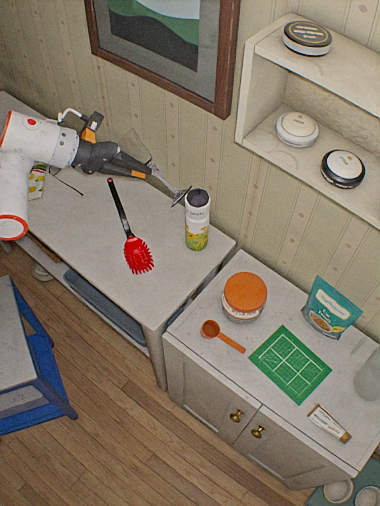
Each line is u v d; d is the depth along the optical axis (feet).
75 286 5.822
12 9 4.127
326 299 3.565
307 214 3.454
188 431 5.910
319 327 3.822
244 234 4.262
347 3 2.010
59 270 5.954
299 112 2.680
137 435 5.880
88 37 3.692
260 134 2.663
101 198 4.614
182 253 4.278
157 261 4.236
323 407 3.580
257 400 3.662
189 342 3.901
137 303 4.020
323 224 3.402
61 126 2.814
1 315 4.603
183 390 4.994
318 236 3.541
